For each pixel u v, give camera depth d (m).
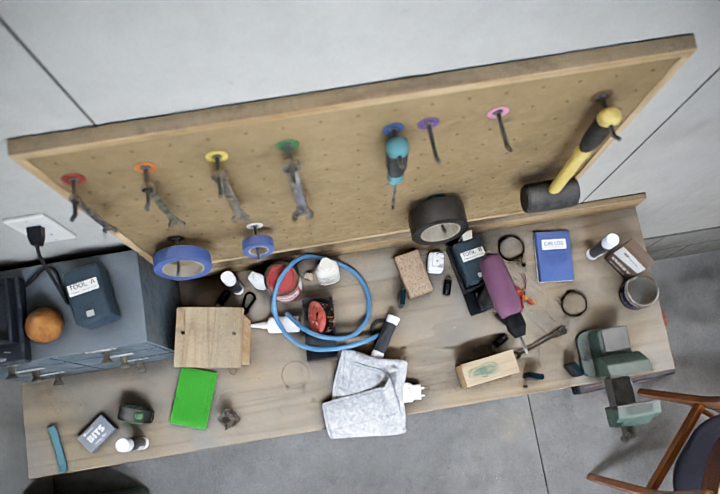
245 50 0.673
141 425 1.431
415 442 2.263
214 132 0.792
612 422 1.385
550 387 1.447
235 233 1.192
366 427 1.405
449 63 0.767
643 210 1.626
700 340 2.324
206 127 0.772
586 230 1.506
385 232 1.352
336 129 0.840
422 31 0.693
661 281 2.358
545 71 0.779
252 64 0.700
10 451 1.998
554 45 0.767
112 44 0.627
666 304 2.345
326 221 1.212
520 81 0.791
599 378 1.451
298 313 1.472
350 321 1.470
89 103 0.722
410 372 1.452
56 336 1.140
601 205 1.453
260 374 1.450
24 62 0.631
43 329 1.118
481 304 1.445
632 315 1.474
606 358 1.361
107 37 0.615
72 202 0.848
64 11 0.570
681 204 1.631
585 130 0.985
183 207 1.020
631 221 1.510
